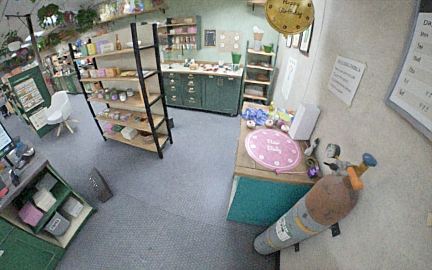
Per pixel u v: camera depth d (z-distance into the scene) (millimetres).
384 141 321
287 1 768
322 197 421
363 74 453
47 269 475
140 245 1014
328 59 778
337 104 679
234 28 2512
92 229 1035
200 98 2846
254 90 2730
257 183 805
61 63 4075
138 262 878
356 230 333
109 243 966
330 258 393
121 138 2063
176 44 2865
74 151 1940
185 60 2880
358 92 495
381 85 345
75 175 1555
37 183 864
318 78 934
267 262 901
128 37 1410
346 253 323
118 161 1868
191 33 2597
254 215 1096
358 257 257
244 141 1000
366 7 340
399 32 209
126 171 1737
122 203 1355
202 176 1743
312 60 1037
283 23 886
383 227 220
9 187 421
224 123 2723
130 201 1390
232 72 2497
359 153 454
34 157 681
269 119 1247
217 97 2739
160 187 1584
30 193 675
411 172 182
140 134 1962
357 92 503
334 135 681
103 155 1938
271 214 1024
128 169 1768
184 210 1365
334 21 642
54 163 1655
